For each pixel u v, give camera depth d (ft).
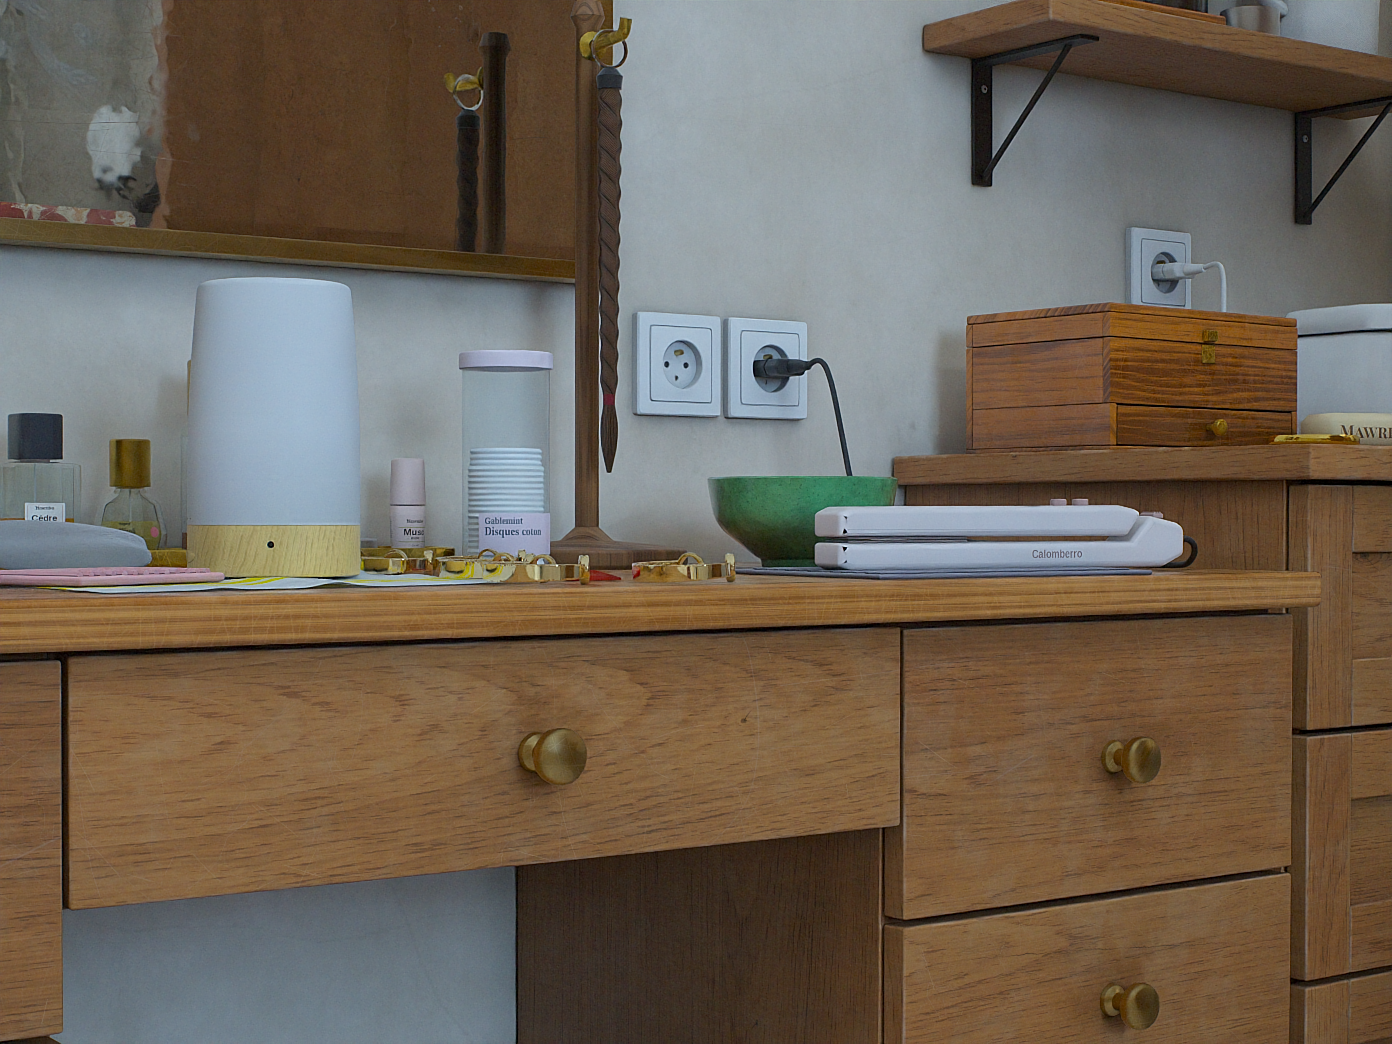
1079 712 4.735
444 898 5.565
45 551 4.359
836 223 6.274
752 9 6.098
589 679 4.021
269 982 5.292
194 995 5.182
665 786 4.118
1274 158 7.346
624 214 5.861
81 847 3.477
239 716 3.630
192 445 4.209
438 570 4.768
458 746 3.866
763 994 4.830
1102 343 5.902
